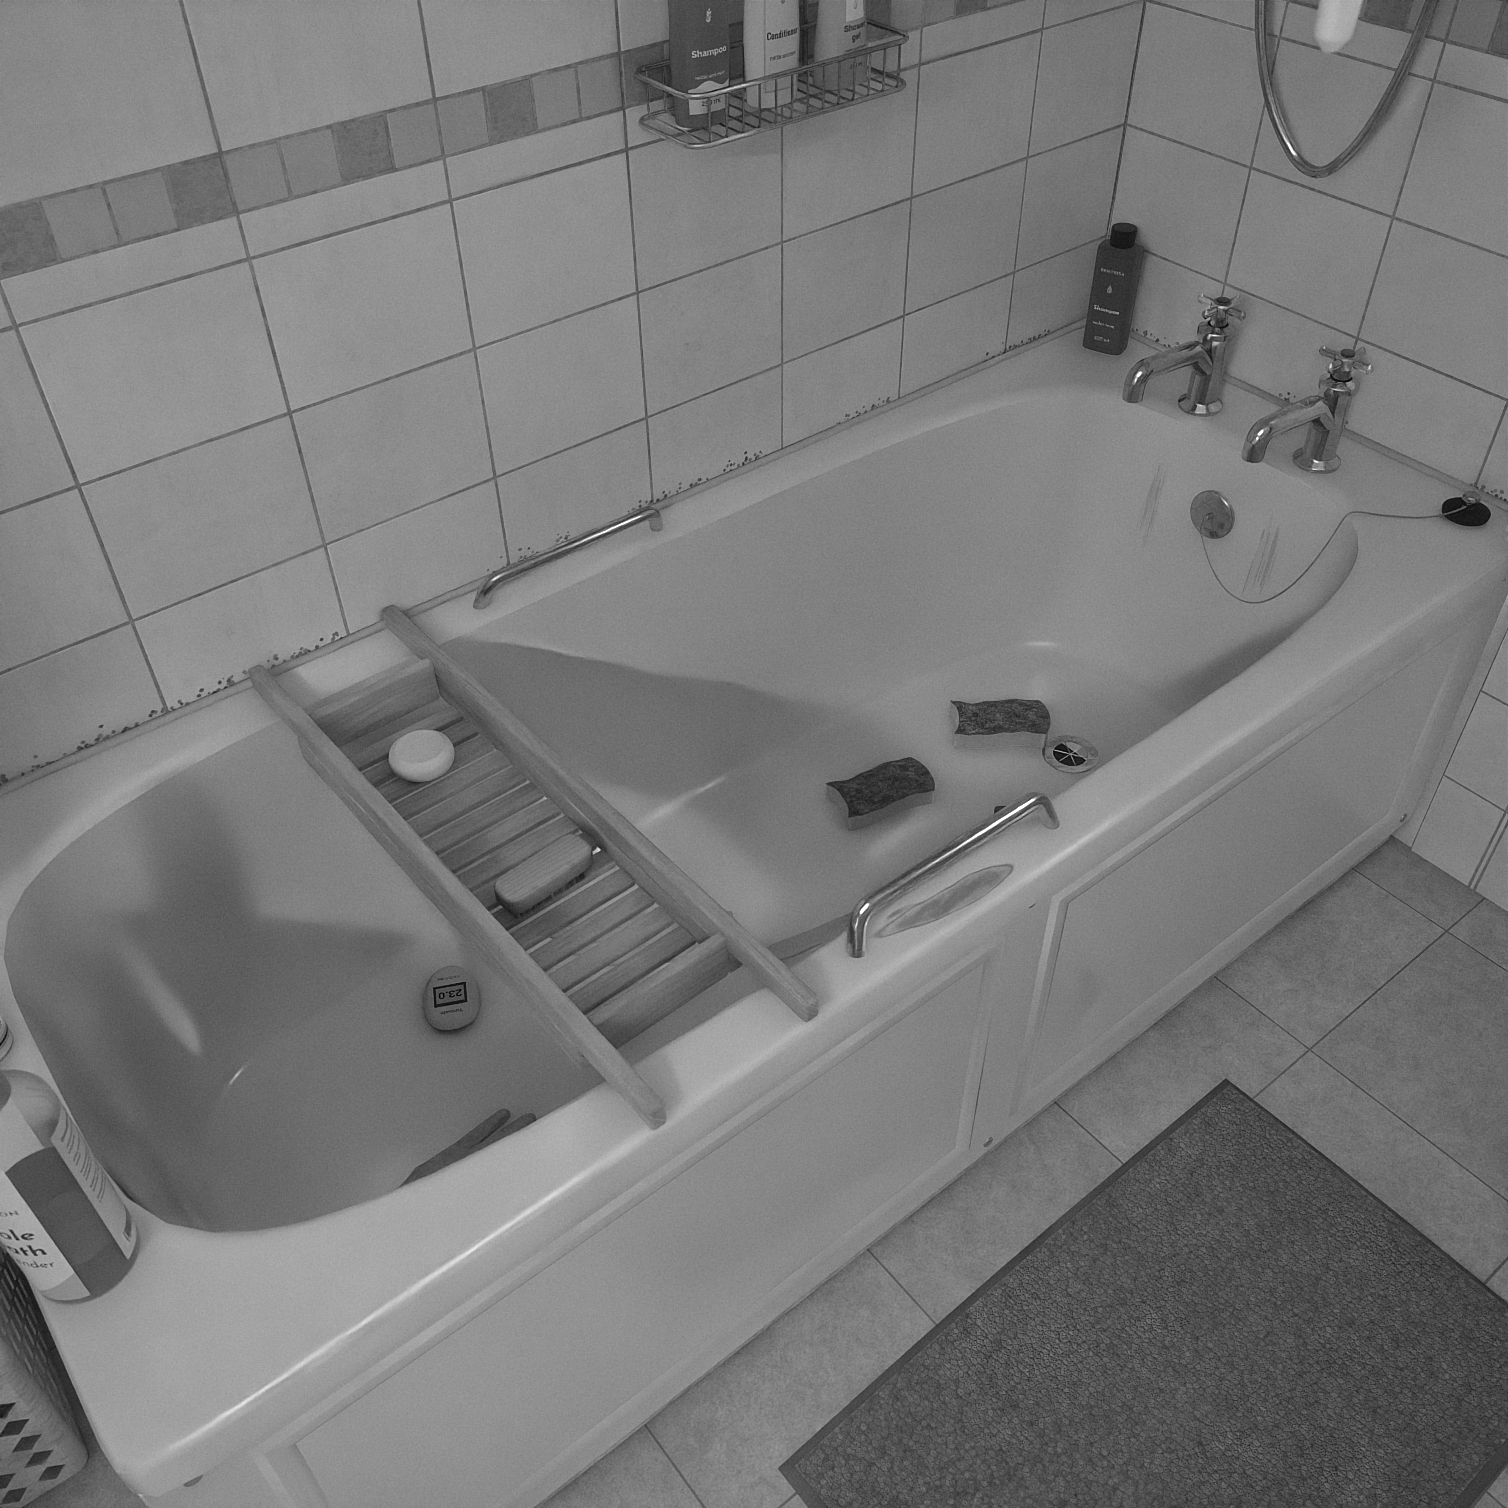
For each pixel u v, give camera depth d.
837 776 1.936
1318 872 1.828
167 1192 1.356
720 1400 1.463
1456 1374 1.463
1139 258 1.873
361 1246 1.004
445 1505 1.211
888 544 1.905
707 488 1.725
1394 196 1.621
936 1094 1.415
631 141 1.409
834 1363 1.490
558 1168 1.048
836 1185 1.378
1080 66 1.754
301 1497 1.045
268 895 1.528
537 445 1.538
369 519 1.452
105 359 1.200
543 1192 1.034
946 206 1.738
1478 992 1.833
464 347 1.414
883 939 1.204
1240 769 1.464
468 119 1.289
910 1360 1.481
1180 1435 1.422
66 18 1.050
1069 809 1.315
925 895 1.240
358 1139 1.529
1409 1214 1.606
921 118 1.635
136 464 1.267
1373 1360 1.475
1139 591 1.997
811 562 1.831
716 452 1.714
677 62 1.320
